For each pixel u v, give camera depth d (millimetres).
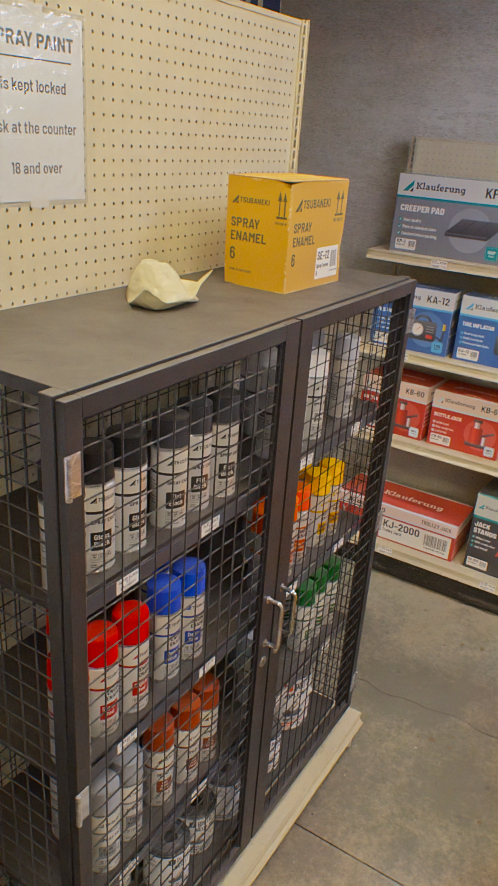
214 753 1655
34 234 1256
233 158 1681
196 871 1753
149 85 1393
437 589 3243
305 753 2075
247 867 1818
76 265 1358
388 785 2267
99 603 1106
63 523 936
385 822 2144
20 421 1343
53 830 1442
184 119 1503
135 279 1332
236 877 1792
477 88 3043
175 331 1180
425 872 2006
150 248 1520
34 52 1157
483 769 2351
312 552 1855
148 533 1242
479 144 3036
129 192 1424
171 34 1406
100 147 1330
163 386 1025
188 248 1628
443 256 2923
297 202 1452
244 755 1690
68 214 1308
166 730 1454
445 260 2886
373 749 2396
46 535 960
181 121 1500
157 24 1368
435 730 2492
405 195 2929
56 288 1331
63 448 893
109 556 1127
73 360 1005
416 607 3138
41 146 1216
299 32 1771
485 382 3323
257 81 1680
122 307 1304
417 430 3165
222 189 1677
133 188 1430
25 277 1264
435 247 2929
